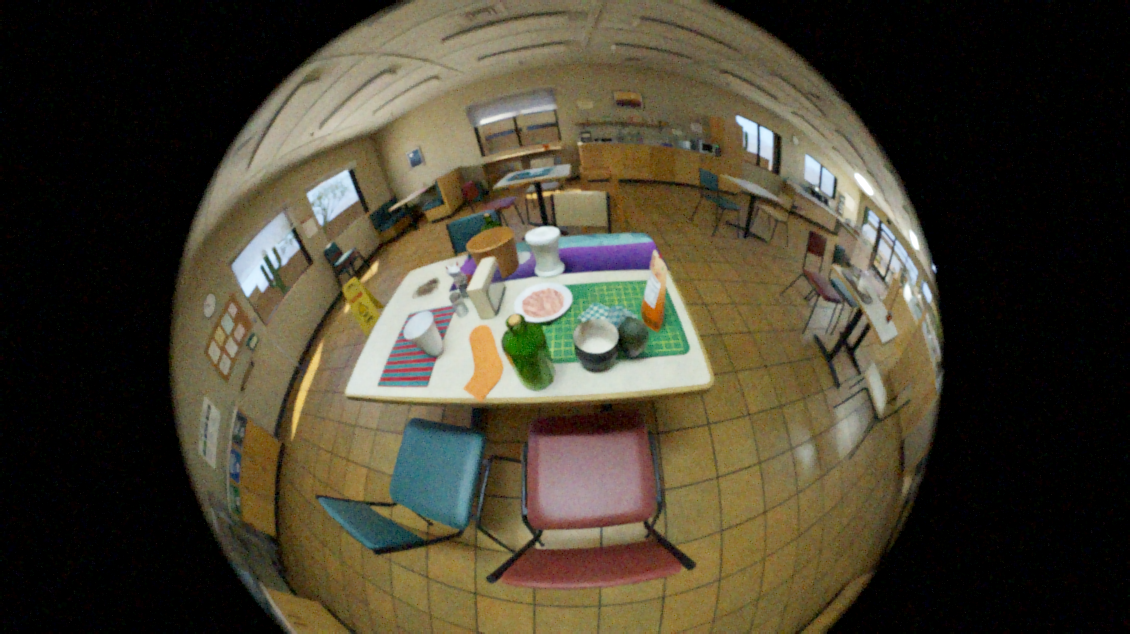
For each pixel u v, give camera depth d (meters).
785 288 1.644
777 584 0.348
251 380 1.082
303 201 1.582
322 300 2.653
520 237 2.679
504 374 0.614
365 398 0.643
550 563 0.359
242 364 0.905
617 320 0.616
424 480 0.751
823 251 0.976
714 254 2.051
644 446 0.736
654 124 2.798
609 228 1.338
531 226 2.840
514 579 0.275
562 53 1.328
